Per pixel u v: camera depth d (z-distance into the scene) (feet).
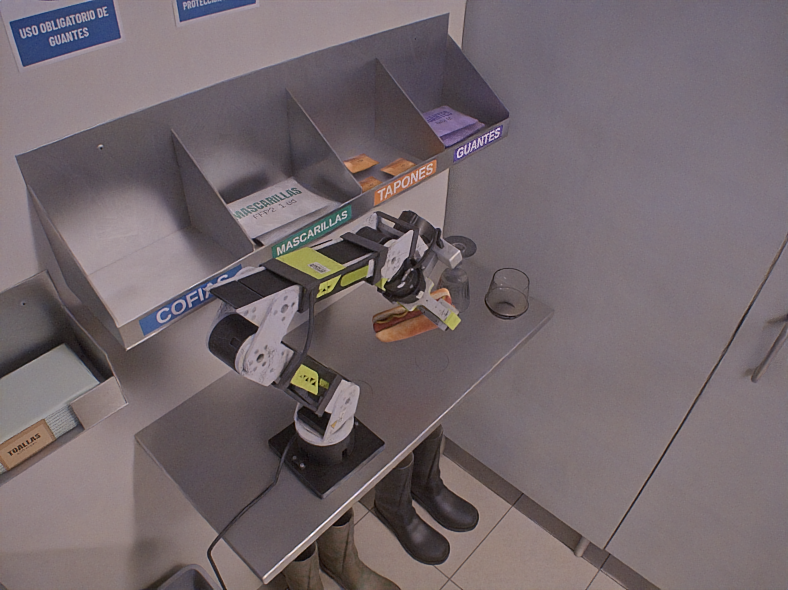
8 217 2.169
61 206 2.313
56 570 3.261
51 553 3.169
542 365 4.820
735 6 2.641
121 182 2.476
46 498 2.965
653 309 3.825
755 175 2.972
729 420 3.814
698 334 3.677
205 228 2.783
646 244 3.631
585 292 4.151
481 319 4.094
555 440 5.170
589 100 3.422
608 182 3.605
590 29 3.199
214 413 3.400
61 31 1.987
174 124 2.539
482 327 4.035
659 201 3.431
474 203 4.465
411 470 5.365
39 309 2.448
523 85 3.676
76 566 3.381
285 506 2.987
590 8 3.137
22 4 1.840
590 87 3.376
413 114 3.310
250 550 2.800
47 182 2.219
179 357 3.262
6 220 2.168
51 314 2.505
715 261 3.364
